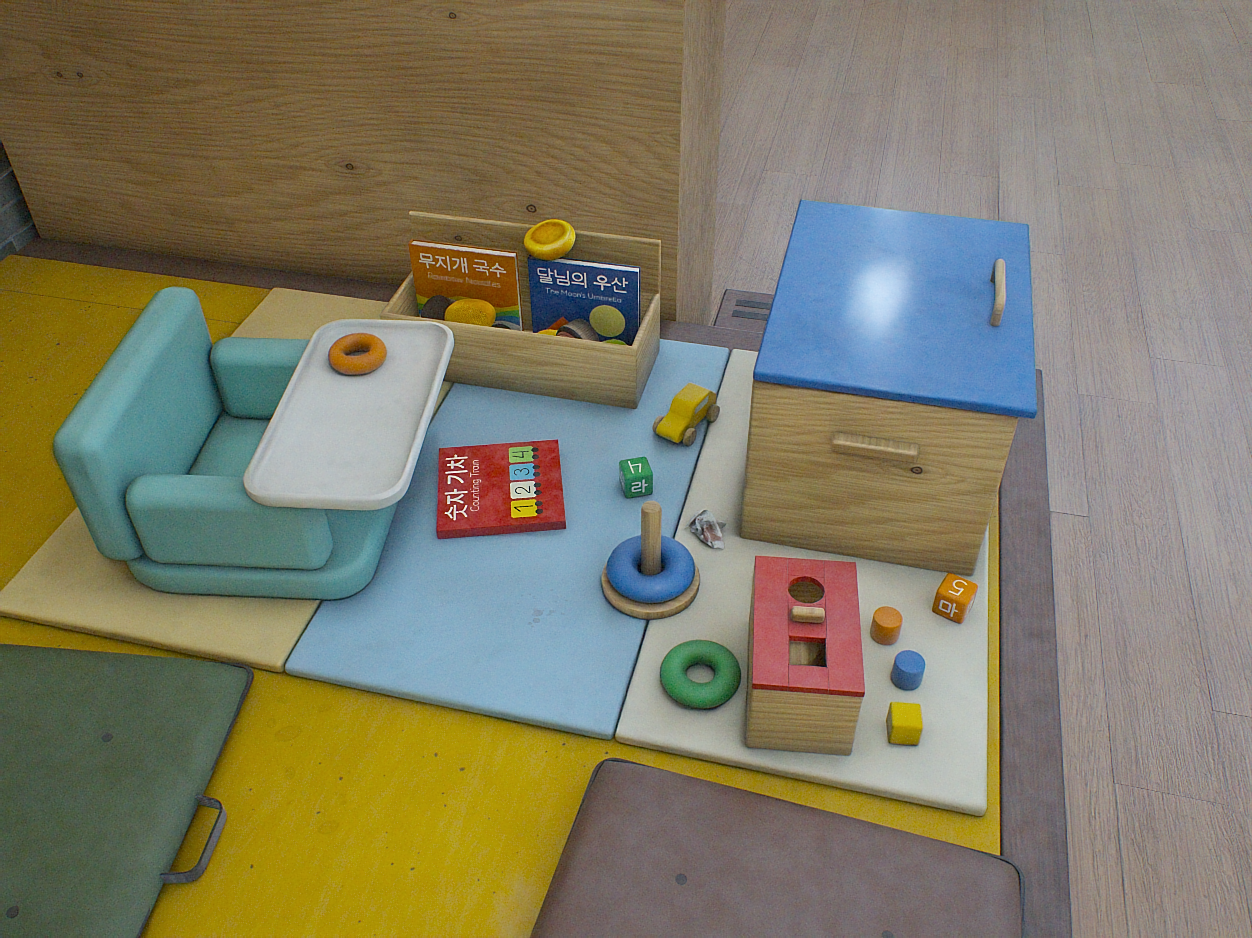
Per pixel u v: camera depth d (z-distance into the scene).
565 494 1.530
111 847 1.114
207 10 1.729
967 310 1.368
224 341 1.517
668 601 1.360
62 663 1.292
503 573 1.420
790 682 1.144
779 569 1.264
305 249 1.987
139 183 1.982
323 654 1.323
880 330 1.338
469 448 1.581
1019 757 1.231
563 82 1.663
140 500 1.290
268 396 1.537
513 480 1.529
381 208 1.890
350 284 1.980
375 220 1.909
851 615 1.212
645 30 1.583
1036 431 1.655
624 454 1.593
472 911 1.103
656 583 1.348
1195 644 1.733
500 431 1.634
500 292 1.707
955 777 1.189
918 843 1.112
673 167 1.709
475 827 1.172
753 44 3.621
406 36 1.677
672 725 1.243
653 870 1.091
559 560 1.436
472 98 1.717
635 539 1.406
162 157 1.932
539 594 1.392
